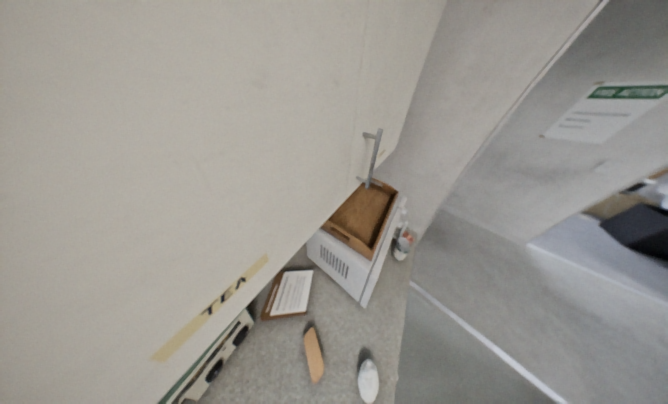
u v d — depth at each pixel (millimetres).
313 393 467
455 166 785
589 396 1209
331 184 281
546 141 1580
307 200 231
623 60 1289
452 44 619
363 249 482
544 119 1528
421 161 861
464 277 1608
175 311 138
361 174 422
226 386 469
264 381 475
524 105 1543
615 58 1296
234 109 111
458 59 626
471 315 1379
